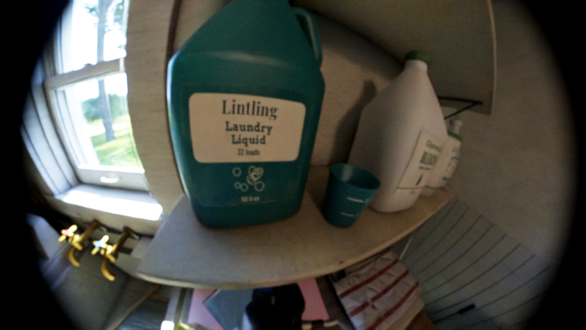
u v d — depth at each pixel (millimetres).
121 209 165
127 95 96
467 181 395
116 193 191
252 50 52
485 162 300
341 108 253
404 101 118
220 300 206
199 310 166
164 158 171
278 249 97
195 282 52
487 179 286
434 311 321
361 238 118
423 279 504
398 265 311
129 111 108
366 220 146
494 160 253
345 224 127
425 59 104
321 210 156
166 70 115
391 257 347
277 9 53
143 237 213
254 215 106
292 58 64
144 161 155
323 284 322
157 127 145
